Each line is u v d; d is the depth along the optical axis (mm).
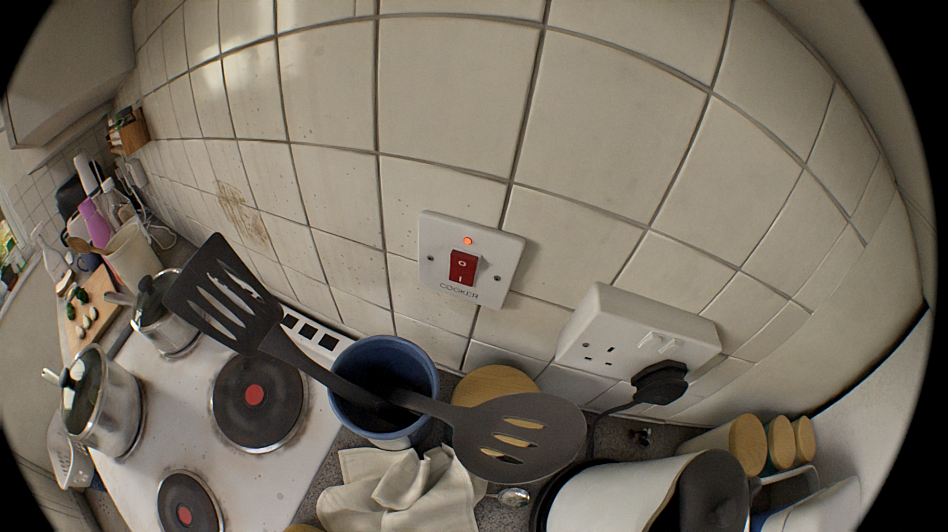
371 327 390
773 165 86
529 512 244
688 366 182
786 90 53
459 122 158
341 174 216
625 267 185
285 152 218
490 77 133
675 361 181
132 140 249
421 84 147
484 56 125
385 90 155
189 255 486
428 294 285
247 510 194
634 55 96
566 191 165
